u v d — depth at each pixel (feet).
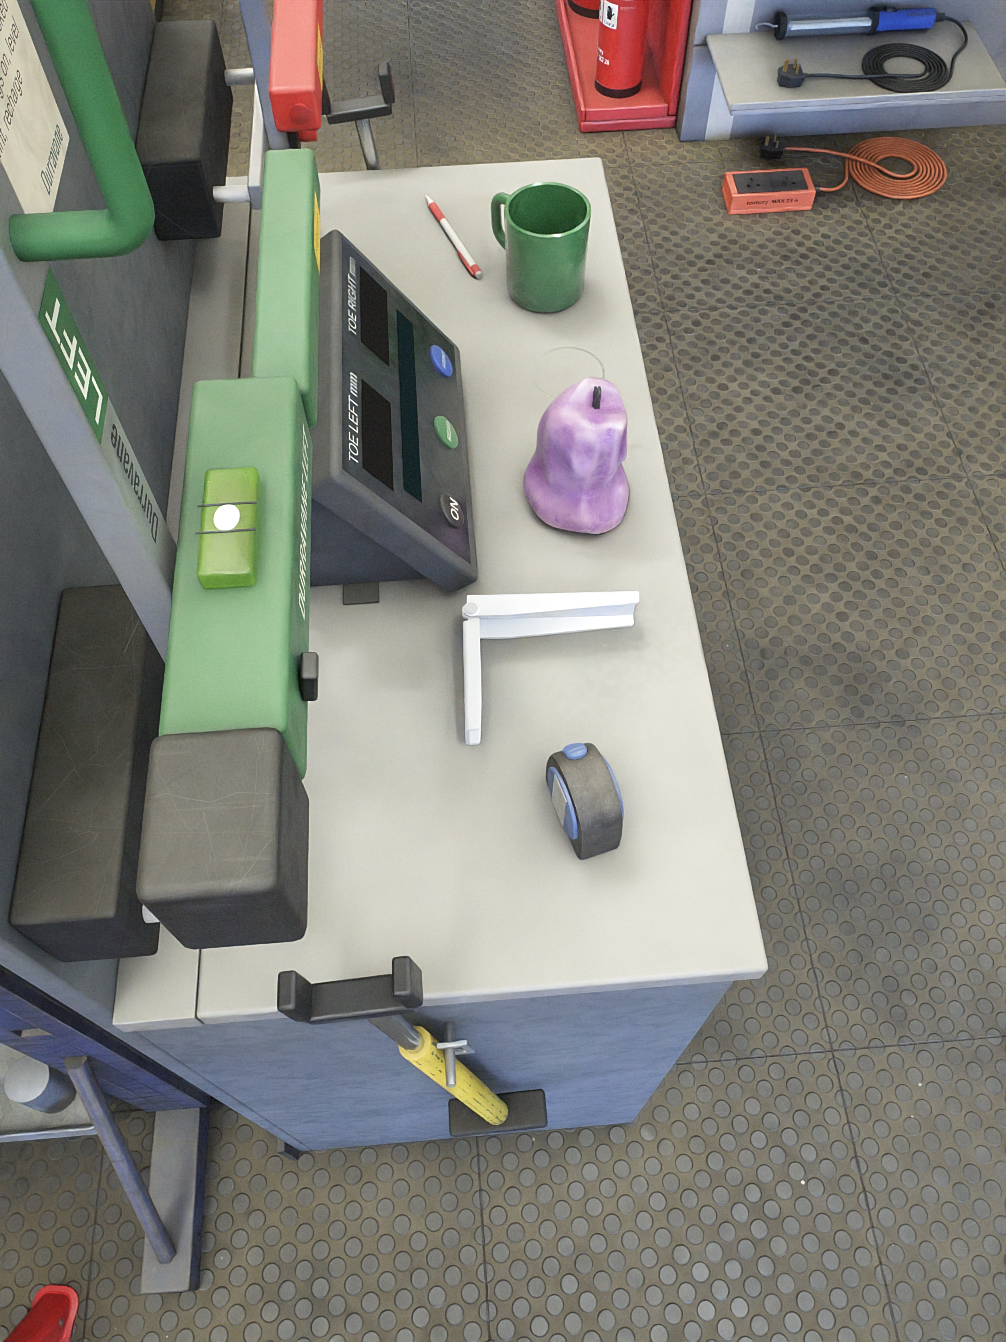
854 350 7.041
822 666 5.796
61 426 1.242
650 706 2.677
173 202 3.026
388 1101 3.589
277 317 1.802
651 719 2.658
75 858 1.878
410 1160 4.552
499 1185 4.500
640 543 2.941
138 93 3.039
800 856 5.239
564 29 8.728
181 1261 4.222
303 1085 3.198
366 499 2.454
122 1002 2.312
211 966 2.351
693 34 7.563
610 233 3.619
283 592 1.469
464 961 2.352
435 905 2.418
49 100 2.317
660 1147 4.570
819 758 5.511
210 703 1.377
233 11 9.242
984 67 7.277
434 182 3.770
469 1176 4.519
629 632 2.791
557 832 2.506
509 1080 3.416
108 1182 4.519
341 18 9.170
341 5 9.277
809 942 5.019
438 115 8.432
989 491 6.415
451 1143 4.585
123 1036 2.461
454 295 3.466
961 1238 4.384
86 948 1.968
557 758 2.382
